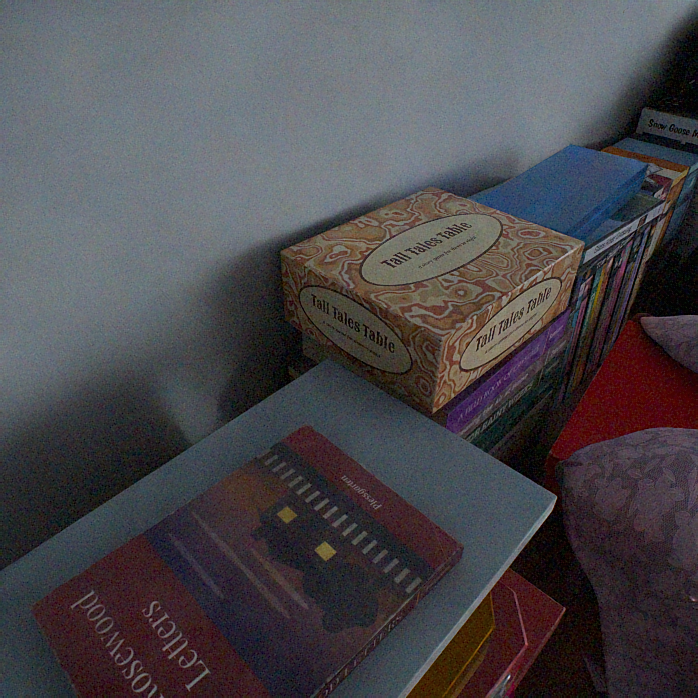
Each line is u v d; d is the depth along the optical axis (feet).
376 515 0.901
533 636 1.213
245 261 1.365
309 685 0.701
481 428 1.415
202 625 0.760
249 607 0.781
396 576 0.818
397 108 1.509
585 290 1.692
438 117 1.654
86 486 1.318
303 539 0.866
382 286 1.196
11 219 0.943
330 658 0.727
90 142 0.980
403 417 1.127
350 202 1.543
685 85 2.782
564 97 2.160
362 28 1.301
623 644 1.372
